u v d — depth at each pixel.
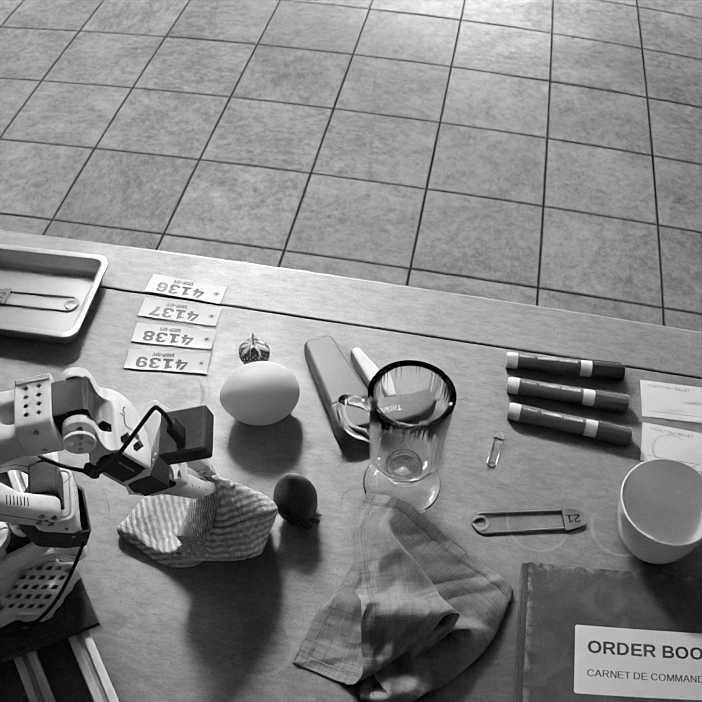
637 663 0.804
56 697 0.784
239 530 0.819
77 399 0.687
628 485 0.892
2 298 1.086
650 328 1.095
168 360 1.041
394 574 0.853
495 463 0.966
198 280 1.123
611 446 0.983
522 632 0.826
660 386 1.038
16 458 0.687
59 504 0.746
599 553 0.899
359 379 1.003
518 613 0.851
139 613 0.844
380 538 0.876
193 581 0.869
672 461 0.889
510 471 0.960
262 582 0.871
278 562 0.885
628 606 0.842
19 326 1.034
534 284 2.452
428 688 0.796
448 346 1.067
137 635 0.829
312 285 1.123
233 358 1.047
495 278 2.461
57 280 1.112
